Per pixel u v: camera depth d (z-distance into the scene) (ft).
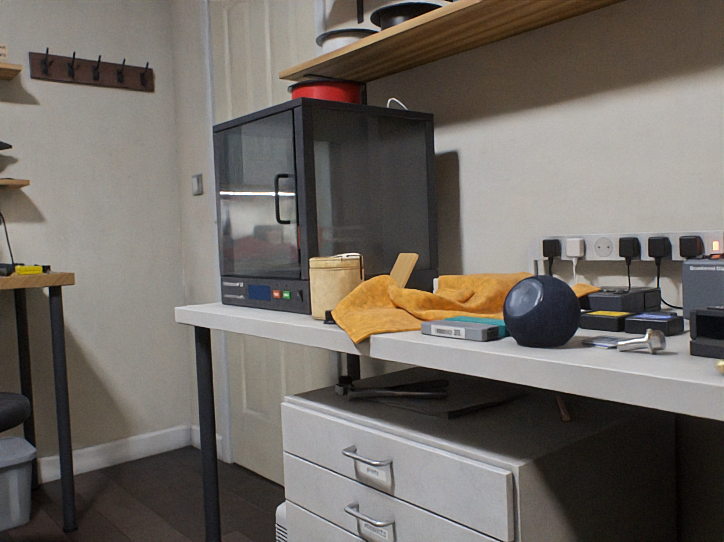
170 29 9.669
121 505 7.743
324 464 4.240
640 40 4.284
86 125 8.920
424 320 3.837
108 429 9.167
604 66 4.487
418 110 5.873
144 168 9.449
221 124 5.315
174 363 9.786
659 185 4.249
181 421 9.870
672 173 4.180
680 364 2.493
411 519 3.630
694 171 4.076
